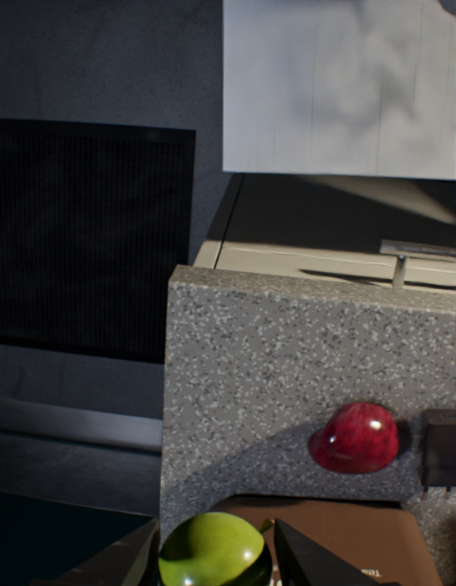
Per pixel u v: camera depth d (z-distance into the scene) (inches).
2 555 45.07
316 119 18.31
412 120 18.06
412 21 16.95
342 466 15.63
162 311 54.76
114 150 49.63
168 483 17.83
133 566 6.46
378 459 15.55
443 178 18.65
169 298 15.57
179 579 6.94
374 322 15.39
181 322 15.80
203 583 6.83
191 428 17.01
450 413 15.93
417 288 20.19
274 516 16.65
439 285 20.70
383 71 17.59
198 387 16.49
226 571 6.87
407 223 29.13
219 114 48.16
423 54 17.29
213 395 16.55
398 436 16.61
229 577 6.86
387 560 14.85
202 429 16.99
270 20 17.30
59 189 51.22
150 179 50.34
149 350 56.35
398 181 40.88
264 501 17.32
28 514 49.99
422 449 16.01
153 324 55.31
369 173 18.79
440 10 16.74
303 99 18.11
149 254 52.83
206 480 17.67
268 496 17.72
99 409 59.57
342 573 6.23
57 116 49.11
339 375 16.03
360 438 15.33
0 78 48.17
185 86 47.51
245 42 17.60
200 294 15.46
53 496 52.55
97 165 50.21
